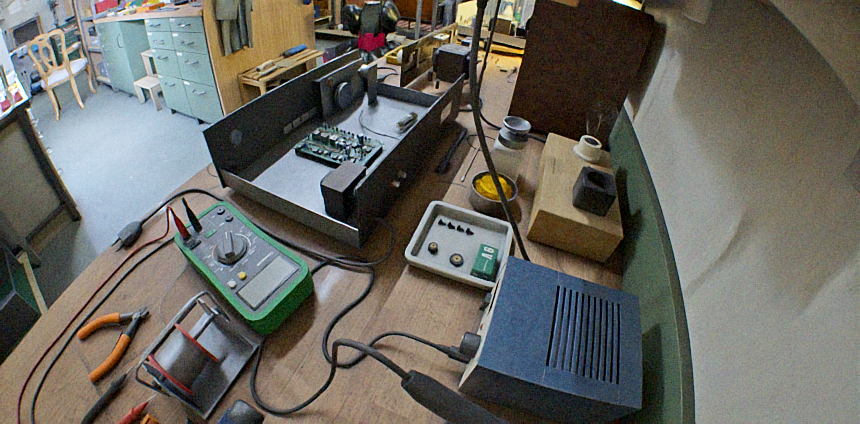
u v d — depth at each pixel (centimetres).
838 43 6.1
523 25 130.4
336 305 34.0
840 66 6.5
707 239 25.8
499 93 86.8
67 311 23.3
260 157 51.0
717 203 25.6
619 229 39.5
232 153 44.5
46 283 82.7
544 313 25.6
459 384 28.5
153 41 160.4
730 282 20.1
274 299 28.8
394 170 41.8
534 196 51.5
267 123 50.1
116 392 19.4
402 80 78.2
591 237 40.6
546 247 44.2
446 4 384.9
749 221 19.8
